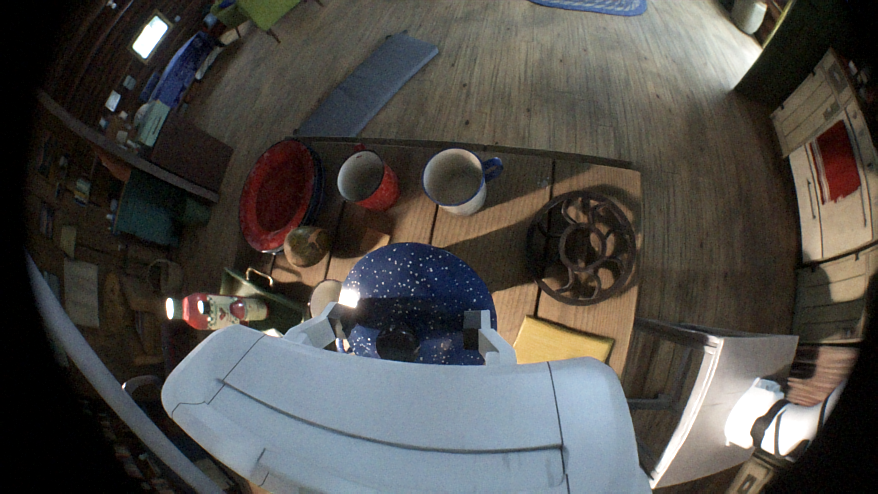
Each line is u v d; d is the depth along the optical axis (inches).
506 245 15.44
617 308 12.76
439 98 57.37
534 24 60.75
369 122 59.28
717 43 48.13
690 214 37.85
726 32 48.76
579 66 53.38
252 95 79.65
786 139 30.49
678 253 36.37
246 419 2.04
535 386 3.00
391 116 58.43
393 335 4.64
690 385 26.71
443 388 3.12
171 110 43.71
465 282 5.87
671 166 41.65
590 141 46.97
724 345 11.01
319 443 2.07
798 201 25.48
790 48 18.32
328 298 14.91
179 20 97.90
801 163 24.34
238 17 96.65
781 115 31.40
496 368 3.46
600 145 46.29
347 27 78.59
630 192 14.81
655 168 42.36
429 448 2.19
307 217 17.07
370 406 2.75
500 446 2.15
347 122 57.77
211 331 49.77
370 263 6.17
